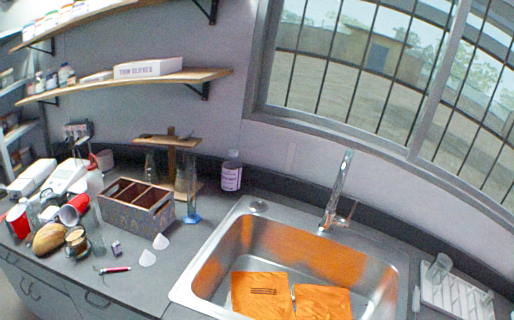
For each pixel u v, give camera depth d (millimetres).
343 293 1134
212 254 920
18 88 826
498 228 847
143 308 780
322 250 1057
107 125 1050
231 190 1070
